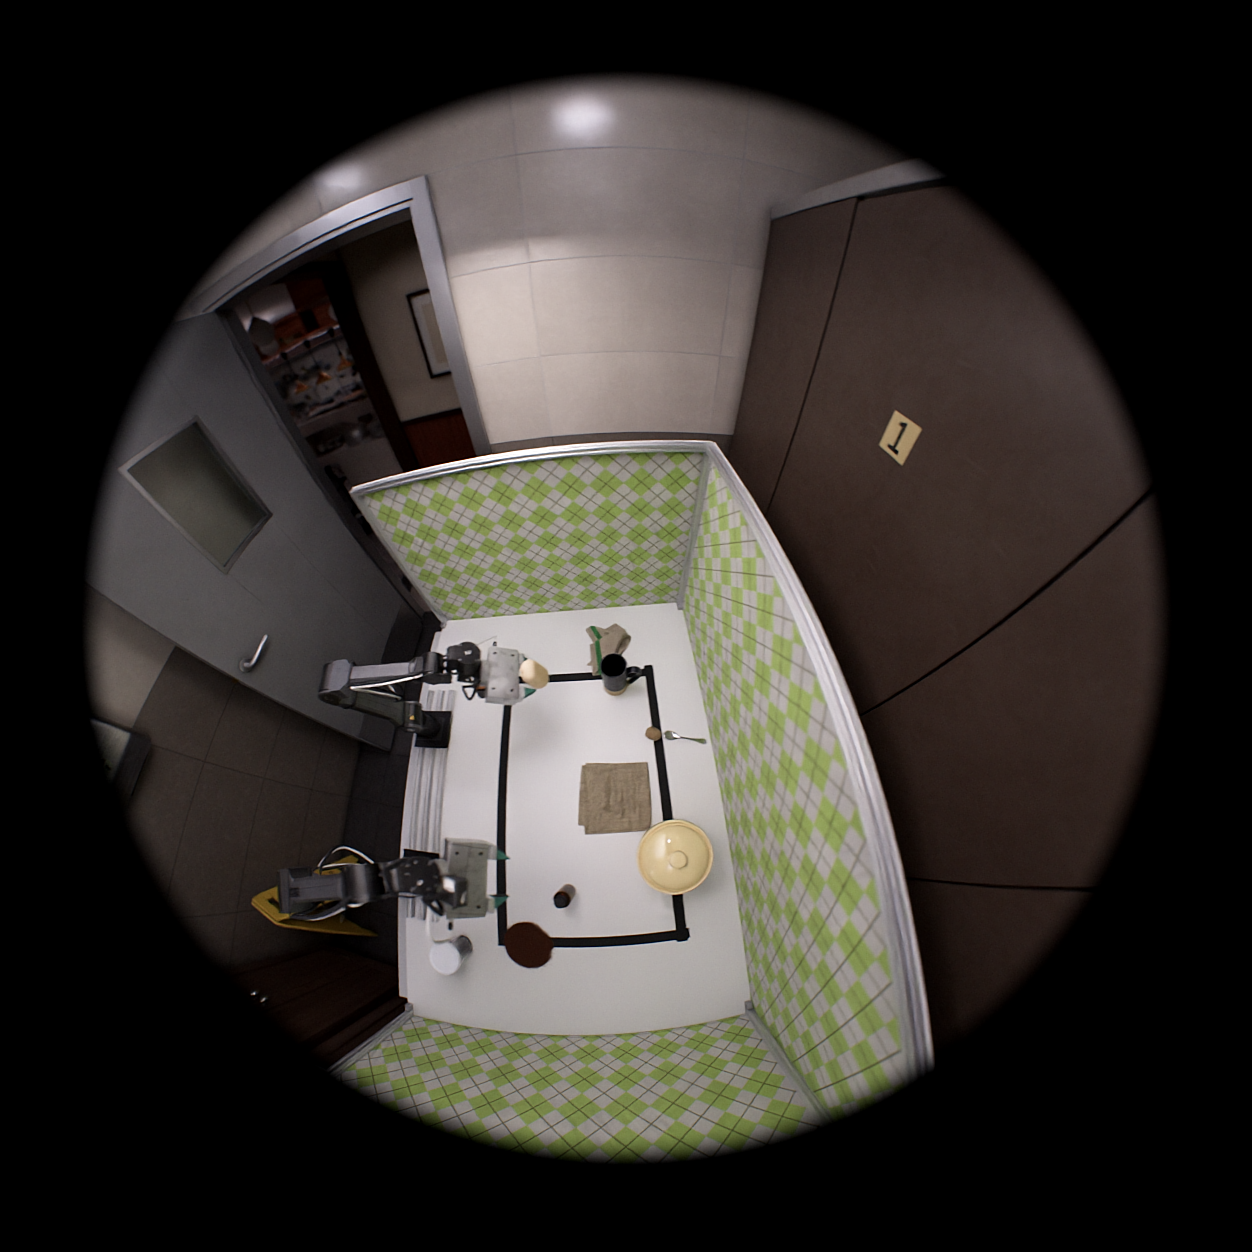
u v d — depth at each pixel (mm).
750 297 663
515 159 329
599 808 803
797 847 408
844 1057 165
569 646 1113
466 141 267
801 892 374
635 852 735
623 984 518
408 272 1055
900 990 136
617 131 294
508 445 1069
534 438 1059
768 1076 243
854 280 334
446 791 810
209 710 629
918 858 320
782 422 725
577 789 837
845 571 572
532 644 1117
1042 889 129
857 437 470
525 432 1035
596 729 943
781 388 689
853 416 465
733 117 250
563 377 881
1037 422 158
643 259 585
